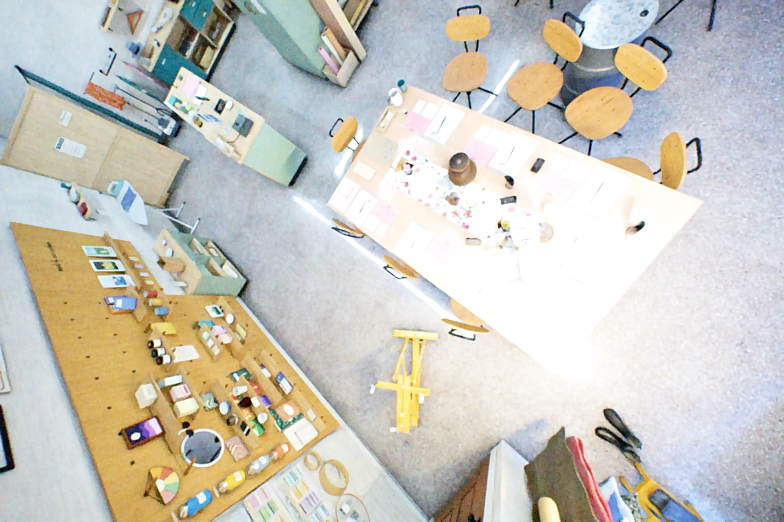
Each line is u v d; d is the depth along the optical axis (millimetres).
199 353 2935
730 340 2126
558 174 2072
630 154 2516
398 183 2620
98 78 4742
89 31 4393
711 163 2283
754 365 2060
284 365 3566
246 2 3315
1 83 4094
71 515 1537
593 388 2438
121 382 2230
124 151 4635
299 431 2778
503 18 3145
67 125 4015
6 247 2736
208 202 5029
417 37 3588
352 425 3356
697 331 2206
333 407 3492
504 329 2106
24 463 1599
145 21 4753
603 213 1925
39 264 2722
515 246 2138
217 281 3894
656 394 2265
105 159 4518
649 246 1807
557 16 2907
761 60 2228
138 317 2812
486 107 3111
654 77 1891
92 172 4500
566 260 1985
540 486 1925
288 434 2711
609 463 2338
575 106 2304
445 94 3336
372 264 3489
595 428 2402
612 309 2445
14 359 1994
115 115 4969
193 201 5224
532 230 1653
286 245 4126
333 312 3650
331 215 3842
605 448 2359
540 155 2138
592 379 2448
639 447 2141
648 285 2362
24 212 3277
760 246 2116
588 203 1968
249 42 5056
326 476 2479
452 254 2333
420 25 3589
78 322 2448
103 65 4698
